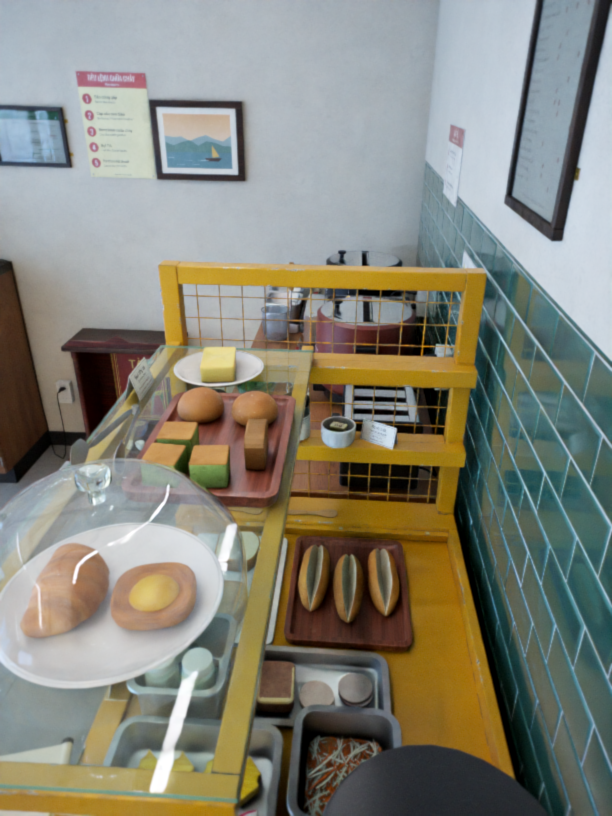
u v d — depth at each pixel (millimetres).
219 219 2918
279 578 1363
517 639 1065
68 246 3031
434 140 2444
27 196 2938
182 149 2774
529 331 1064
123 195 2902
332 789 910
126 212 2936
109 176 2866
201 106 2686
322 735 1002
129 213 2937
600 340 762
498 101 1372
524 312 1092
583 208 839
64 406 3439
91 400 3262
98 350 2972
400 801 386
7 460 3109
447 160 2055
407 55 2569
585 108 837
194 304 3116
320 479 1693
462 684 1143
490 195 1404
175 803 492
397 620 1260
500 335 1263
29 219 2986
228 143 2748
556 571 885
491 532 1267
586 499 787
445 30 2282
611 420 723
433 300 2268
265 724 997
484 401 1374
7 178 2909
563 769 842
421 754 415
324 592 1286
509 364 1180
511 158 1169
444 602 1321
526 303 1082
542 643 937
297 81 2639
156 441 933
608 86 779
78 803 500
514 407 1130
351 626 1244
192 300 3107
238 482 847
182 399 987
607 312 746
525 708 1011
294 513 1515
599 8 788
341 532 1501
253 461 860
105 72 2677
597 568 748
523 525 1049
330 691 1108
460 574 1340
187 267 1297
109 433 971
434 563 1428
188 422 916
